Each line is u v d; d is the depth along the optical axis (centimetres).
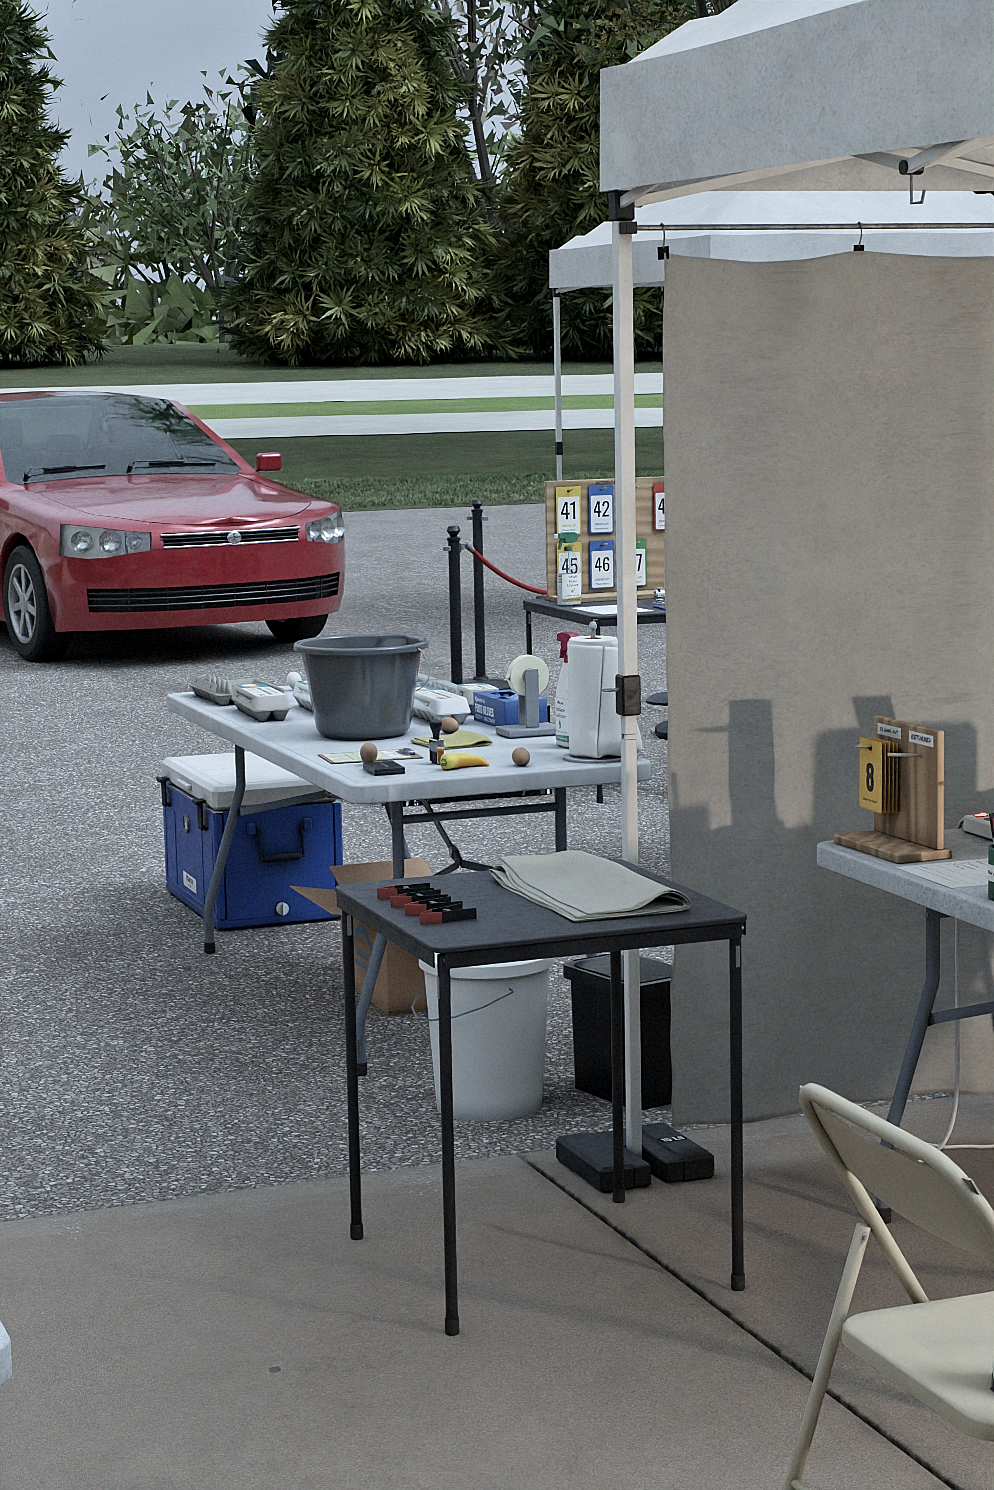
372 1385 460.3
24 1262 525.4
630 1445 433.3
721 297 554.2
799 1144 590.9
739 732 565.7
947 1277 506.6
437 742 649.0
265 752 691.6
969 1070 591.2
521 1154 588.6
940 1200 331.0
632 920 488.8
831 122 453.1
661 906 495.8
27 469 1657.0
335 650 682.6
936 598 577.7
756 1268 513.6
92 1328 489.5
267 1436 439.8
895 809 534.7
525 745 678.4
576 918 488.4
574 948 479.6
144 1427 444.5
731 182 552.1
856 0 447.2
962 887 496.8
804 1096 356.6
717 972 571.1
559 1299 499.3
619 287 546.2
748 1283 505.6
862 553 571.9
